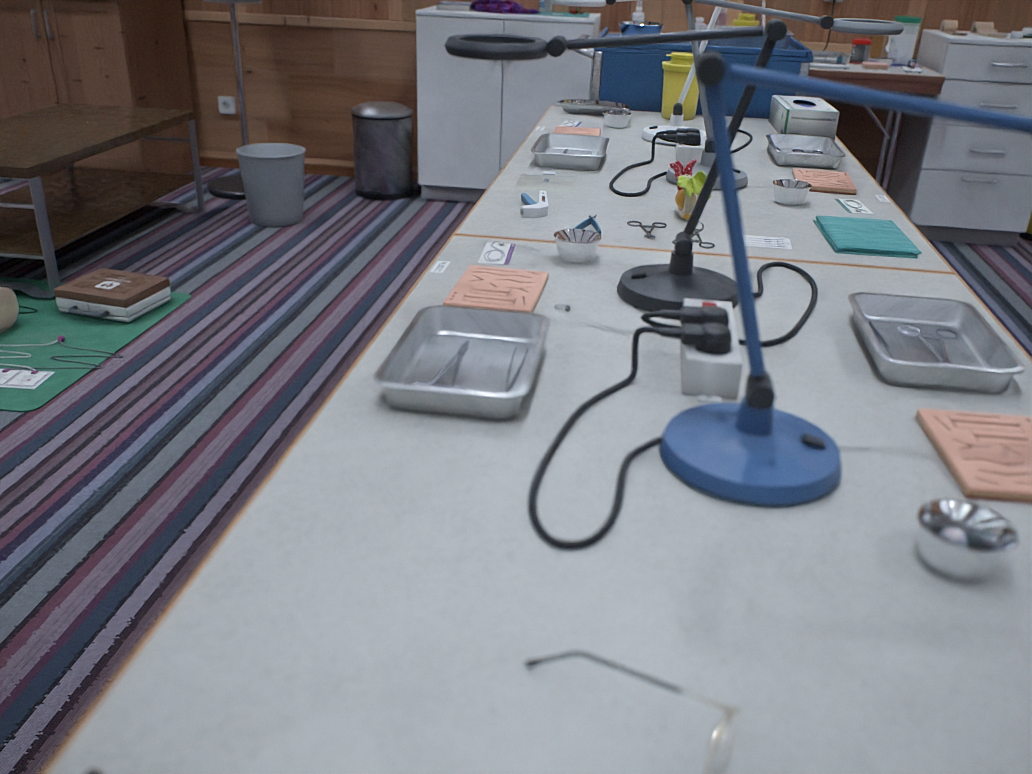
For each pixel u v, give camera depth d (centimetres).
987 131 388.2
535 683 56.6
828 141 210.0
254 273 344.2
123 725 52.5
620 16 434.9
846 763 51.9
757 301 119.8
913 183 407.0
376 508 73.3
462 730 53.0
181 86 468.2
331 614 61.7
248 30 463.5
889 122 407.4
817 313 116.6
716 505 75.5
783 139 212.6
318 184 470.1
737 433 79.9
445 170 438.3
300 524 70.9
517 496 75.6
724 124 69.7
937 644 61.1
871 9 418.0
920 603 64.9
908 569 68.5
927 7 414.3
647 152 204.2
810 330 111.2
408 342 97.1
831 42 426.3
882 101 67.3
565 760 51.3
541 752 51.8
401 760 50.9
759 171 190.6
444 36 412.0
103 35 415.2
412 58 457.4
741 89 250.8
